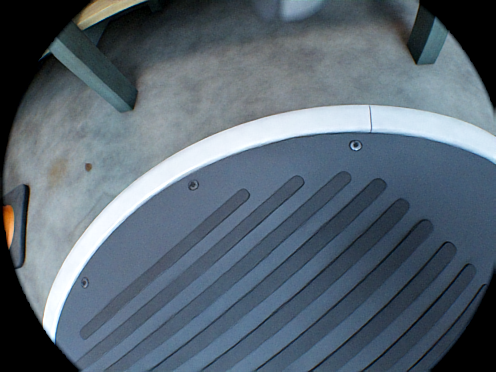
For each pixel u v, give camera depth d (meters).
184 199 0.155
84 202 0.512
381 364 0.100
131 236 0.155
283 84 0.491
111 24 0.790
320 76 0.477
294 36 0.534
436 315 0.101
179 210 0.153
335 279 0.118
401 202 0.123
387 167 0.132
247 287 0.128
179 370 0.120
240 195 0.146
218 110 0.506
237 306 0.125
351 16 0.520
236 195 0.146
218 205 0.148
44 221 0.528
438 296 0.105
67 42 0.360
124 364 0.126
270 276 0.126
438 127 0.132
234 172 0.154
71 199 0.526
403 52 0.454
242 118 0.485
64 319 0.146
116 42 0.721
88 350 0.135
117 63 0.669
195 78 0.557
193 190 0.156
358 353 0.104
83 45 0.404
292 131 0.153
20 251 0.496
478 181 0.117
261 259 0.130
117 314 0.139
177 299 0.134
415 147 0.132
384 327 0.105
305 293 0.119
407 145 0.134
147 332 0.131
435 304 0.103
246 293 0.127
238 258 0.135
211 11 0.648
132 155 0.521
